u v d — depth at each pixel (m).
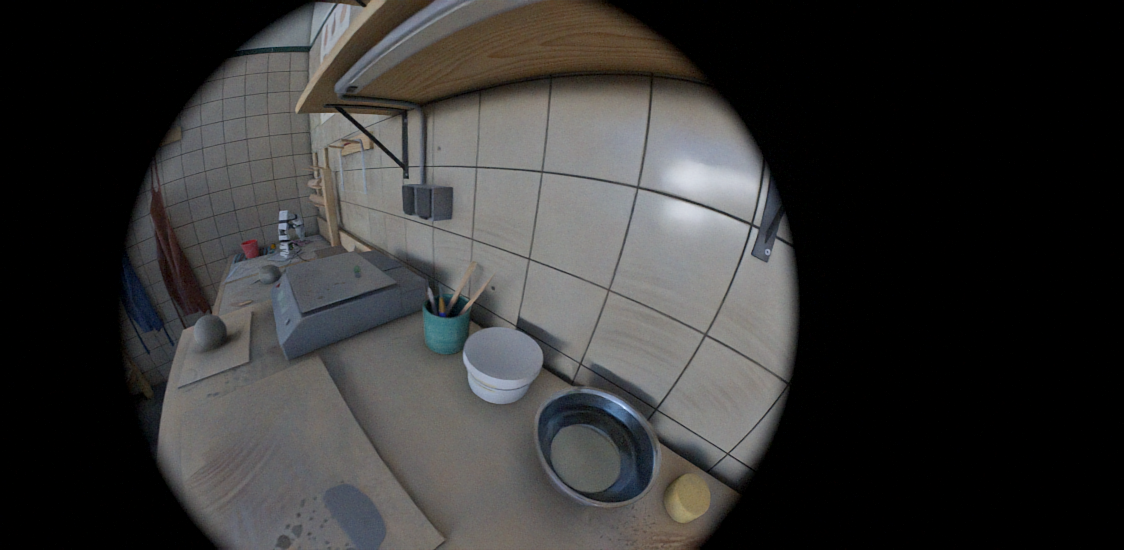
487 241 0.499
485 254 0.515
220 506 0.185
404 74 0.309
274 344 0.478
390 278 0.553
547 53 0.211
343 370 0.433
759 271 0.170
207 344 0.406
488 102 0.374
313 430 0.316
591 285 0.359
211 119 0.876
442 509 0.246
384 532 0.213
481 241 0.513
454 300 0.504
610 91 0.231
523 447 0.320
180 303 1.160
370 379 0.420
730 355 0.218
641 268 0.292
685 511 0.184
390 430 0.336
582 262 0.359
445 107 0.451
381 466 0.283
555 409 0.335
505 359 0.377
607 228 0.311
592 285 0.358
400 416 0.359
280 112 1.159
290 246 1.212
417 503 0.250
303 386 0.384
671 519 0.199
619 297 0.329
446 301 0.526
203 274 1.242
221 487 0.207
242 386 0.368
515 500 0.256
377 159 0.742
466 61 0.262
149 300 0.956
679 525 0.188
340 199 1.166
